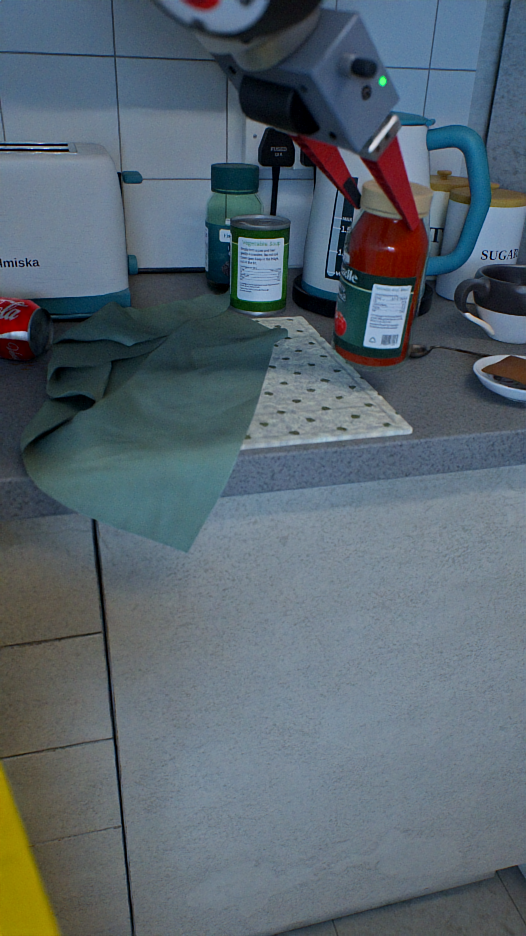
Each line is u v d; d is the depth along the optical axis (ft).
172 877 2.873
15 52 2.986
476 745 2.973
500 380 2.403
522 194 3.163
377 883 3.298
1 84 3.027
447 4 3.322
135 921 2.953
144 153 3.296
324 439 2.017
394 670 2.614
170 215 3.457
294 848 2.993
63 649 2.176
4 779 1.114
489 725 2.929
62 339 2.558
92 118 3.174
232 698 2.467
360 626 2.458
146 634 2.232
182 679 2.364
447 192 3.377
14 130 3.120
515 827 3.374
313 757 2.736
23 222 2.593
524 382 2.247
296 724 2.618
